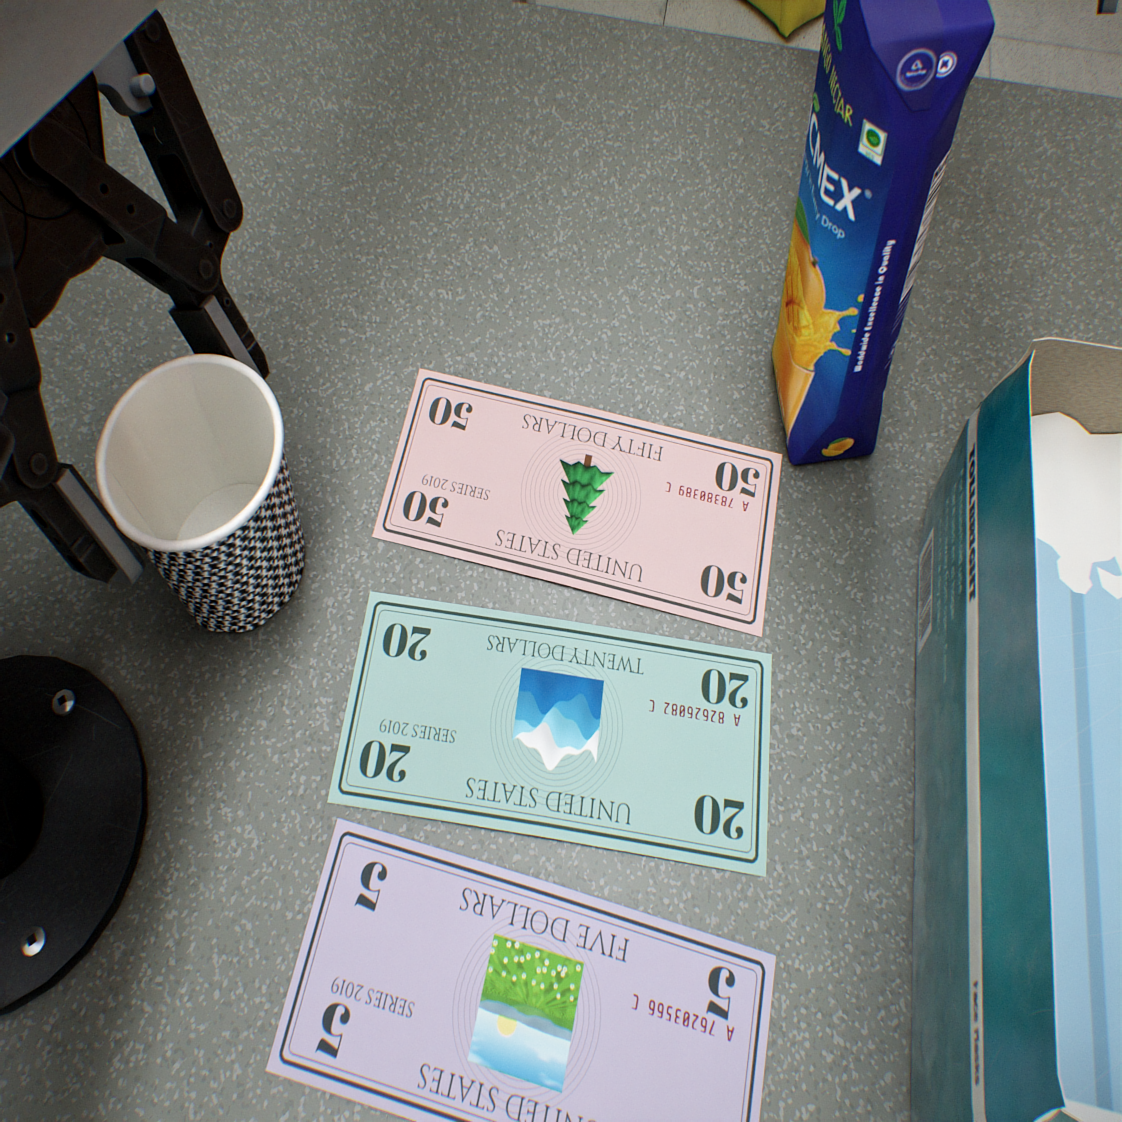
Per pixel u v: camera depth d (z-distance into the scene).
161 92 0.331
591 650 0.382
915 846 0.351
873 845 0.355
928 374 0.432
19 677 0.372
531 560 0.396
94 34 0.244
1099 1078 0.275
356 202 0.468
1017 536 0.302
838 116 0.305
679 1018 0.332
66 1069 0.327
